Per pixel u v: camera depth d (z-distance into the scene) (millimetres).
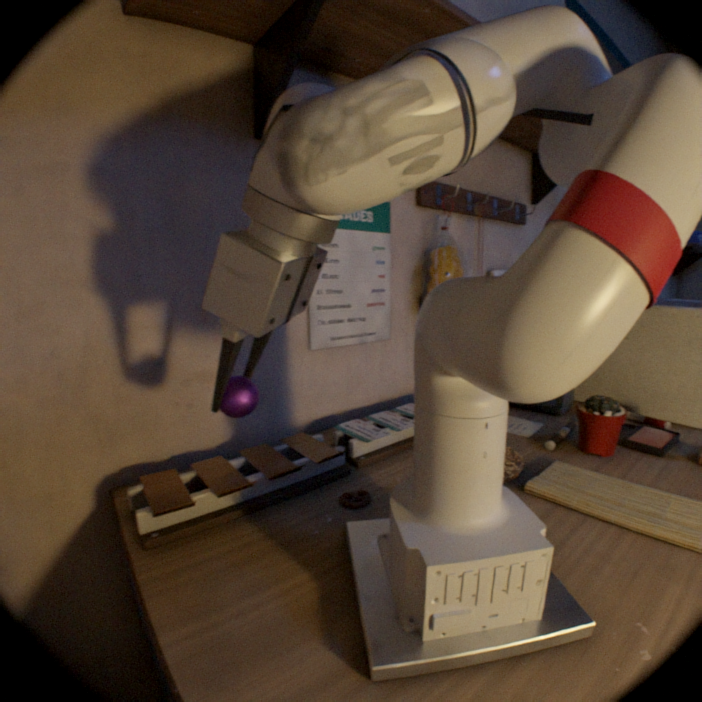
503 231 1100
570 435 720
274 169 248
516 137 1022
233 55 574
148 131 518
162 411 583
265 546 427
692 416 714
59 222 467
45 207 454
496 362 207
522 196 1146
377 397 865
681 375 727
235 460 554
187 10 480
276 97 558
